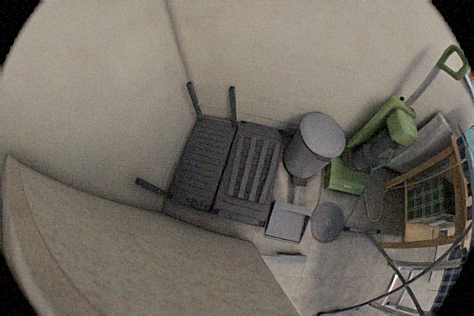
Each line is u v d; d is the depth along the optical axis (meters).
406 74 0.317
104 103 0.354
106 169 0.427
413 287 0.403
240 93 0.850
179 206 0.901
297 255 0.715
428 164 0.435
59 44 0.115
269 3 0.352
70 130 0.254
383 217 0.790
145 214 0.550
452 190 0.277
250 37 0.515
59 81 0.170
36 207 0.072
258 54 0.586
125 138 0.496
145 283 0.106
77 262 0.067
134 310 0.059
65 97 0.208
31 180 0.103
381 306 0.388
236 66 0.680
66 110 0.224
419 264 0.319
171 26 0.491
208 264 0.247
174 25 0.497
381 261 0.654
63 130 0.230
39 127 0.149
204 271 0.205
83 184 0.329
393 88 0.422
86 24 0.157
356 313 0.505
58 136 0.217
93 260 0.089
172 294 0.108
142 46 0.407
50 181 0.182
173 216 0.877
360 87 0.529
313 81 0.623
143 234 0.278
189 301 0.106
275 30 0.455
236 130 1.069
